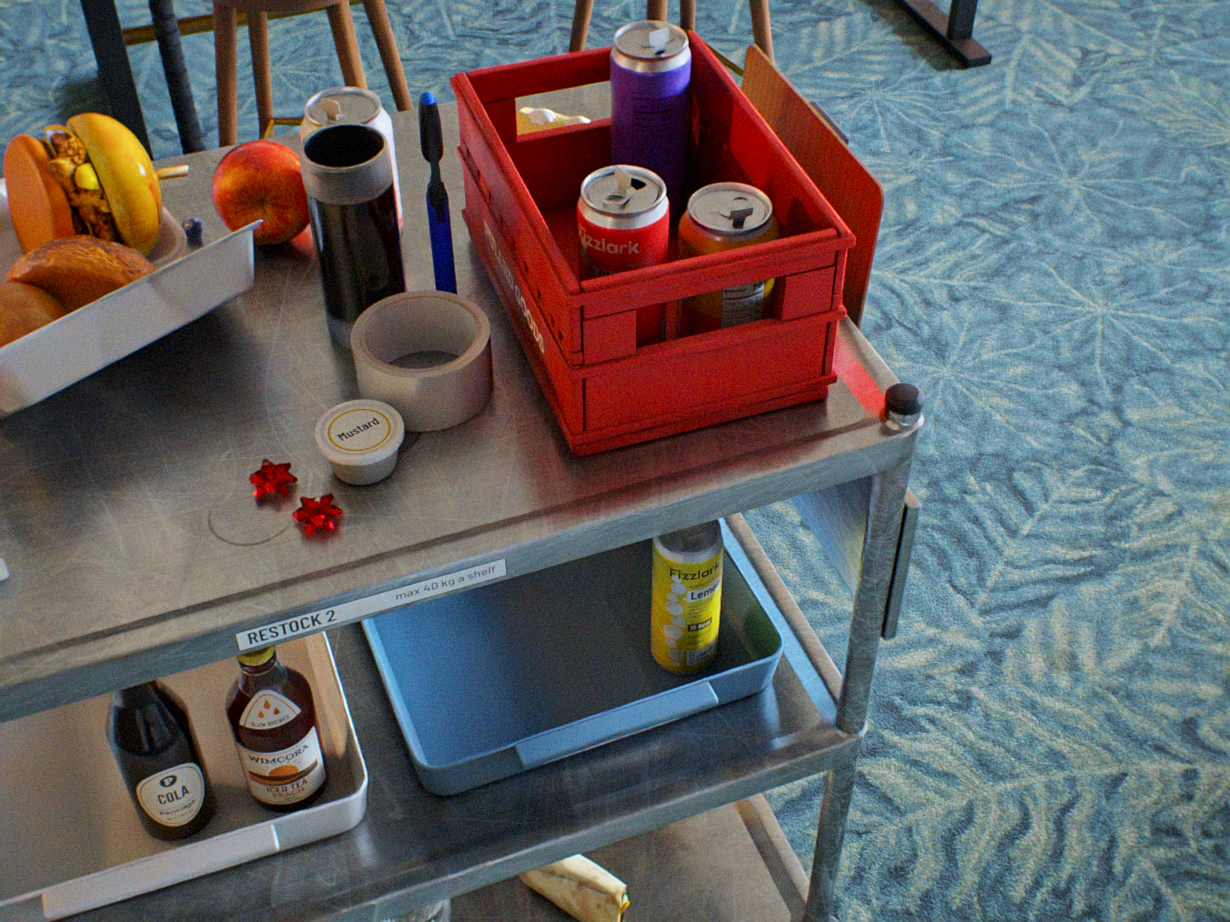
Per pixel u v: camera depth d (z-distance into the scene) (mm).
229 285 1047
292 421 1051
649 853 1579
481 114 1066
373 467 993
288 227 1167
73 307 1054
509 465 1020
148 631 907
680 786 1236
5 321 991
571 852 1218
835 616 2126
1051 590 2159
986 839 1872
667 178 1139
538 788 1246
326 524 971
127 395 1071
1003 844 1866
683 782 1239
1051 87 3132
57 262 1010
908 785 1928
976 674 2053
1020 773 1940
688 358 994
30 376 970
